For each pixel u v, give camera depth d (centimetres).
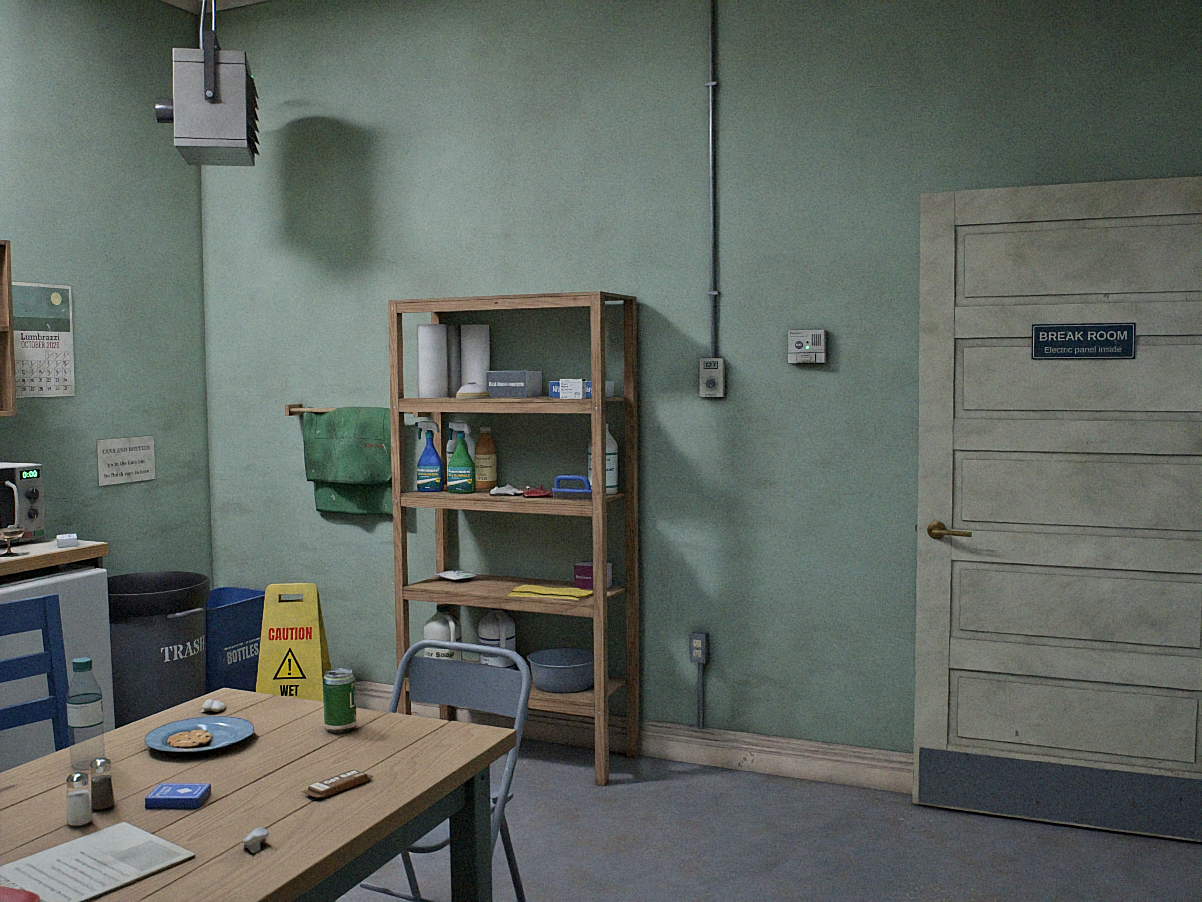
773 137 375.0
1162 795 324.9
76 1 417.5
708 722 399.3
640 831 340.8
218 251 480.7
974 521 343.6
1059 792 337.3
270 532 478.8
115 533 442.5
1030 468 335.2
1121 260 320.5
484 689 270.1
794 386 377.8
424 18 429.2
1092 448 327.2
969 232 338.4
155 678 400.9
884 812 352.7
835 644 377.8
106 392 437.0
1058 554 333.2
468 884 213.4
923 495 349.0
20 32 395.1
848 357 369.5
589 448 395.6
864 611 372.9
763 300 380.3
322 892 170.2
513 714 265.3
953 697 349.8
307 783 190.7
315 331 461.2
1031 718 339.7
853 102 362.9
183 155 403.7
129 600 393.7
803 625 382.1
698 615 398.1
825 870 312.1
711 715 398.6
